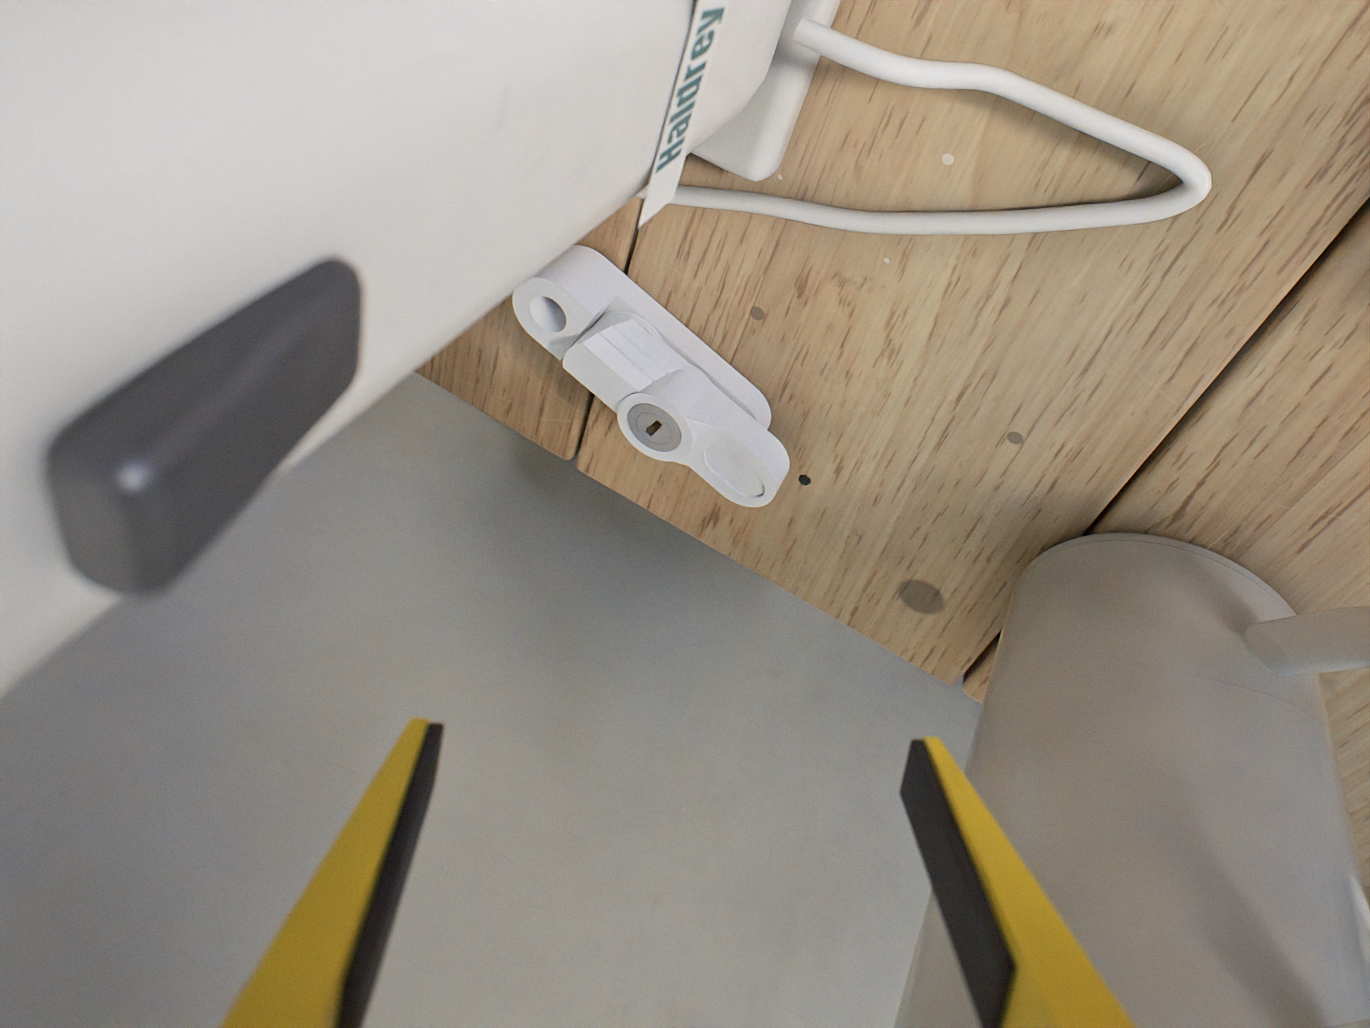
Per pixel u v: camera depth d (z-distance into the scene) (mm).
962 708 385
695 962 285
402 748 103
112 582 58
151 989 243
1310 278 180
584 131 107
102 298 55
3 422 52
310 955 77
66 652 299
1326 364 188
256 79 63
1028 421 224
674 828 314
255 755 292
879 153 205
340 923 81
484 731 319
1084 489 227
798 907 306
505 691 332
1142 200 184
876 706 374
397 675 325
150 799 275
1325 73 163
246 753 292
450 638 341
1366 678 221
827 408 247
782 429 257
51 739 279
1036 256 202
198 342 62
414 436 408
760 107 195
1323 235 177
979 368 222
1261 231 181
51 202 51
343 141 70
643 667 356
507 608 358
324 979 75
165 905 257
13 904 248
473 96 83
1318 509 205
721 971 286
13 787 267
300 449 85
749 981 286
